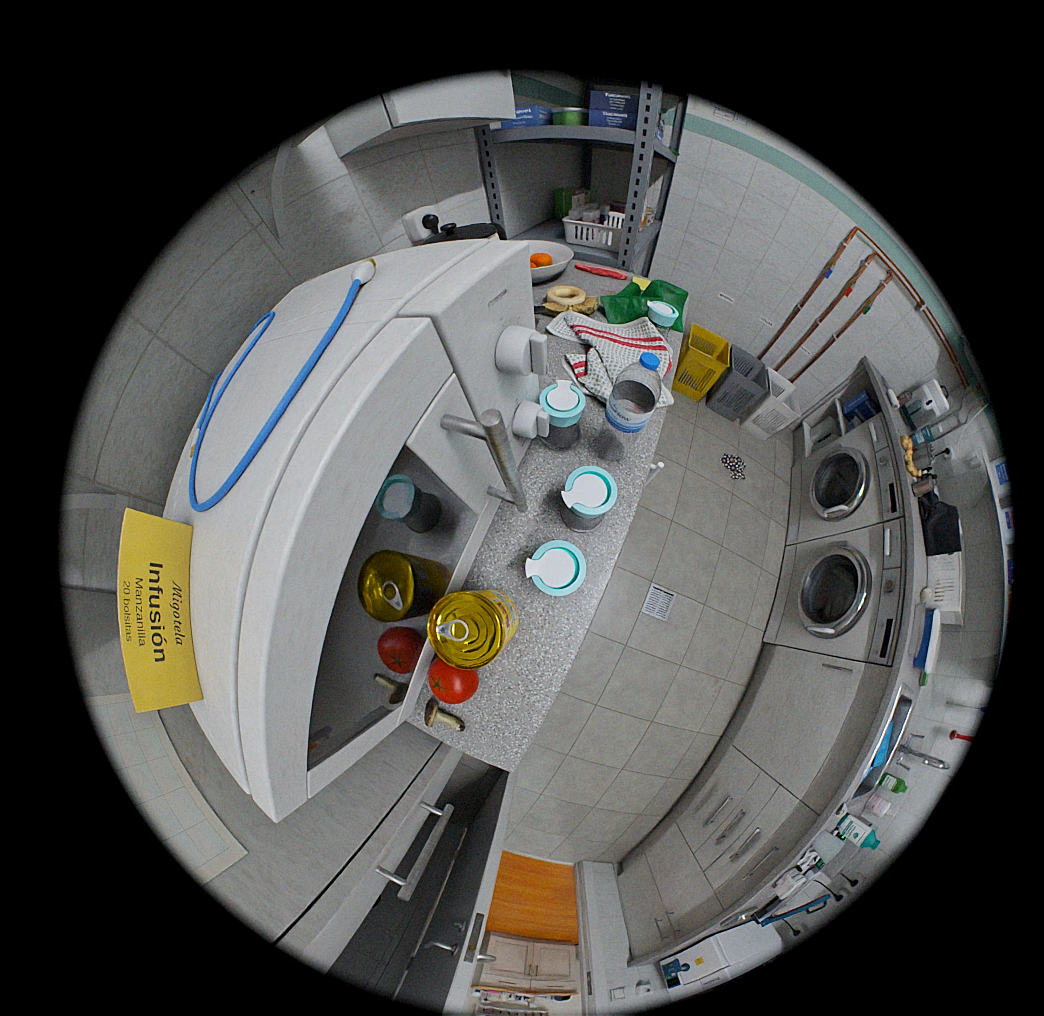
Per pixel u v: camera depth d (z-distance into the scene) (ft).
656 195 1.276
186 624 0.225
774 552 3.885
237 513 0.260
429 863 2.137
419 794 0.679
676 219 1.586
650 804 3.279
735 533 3.991
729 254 1.728
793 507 3.819
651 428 1.179
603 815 3.306
